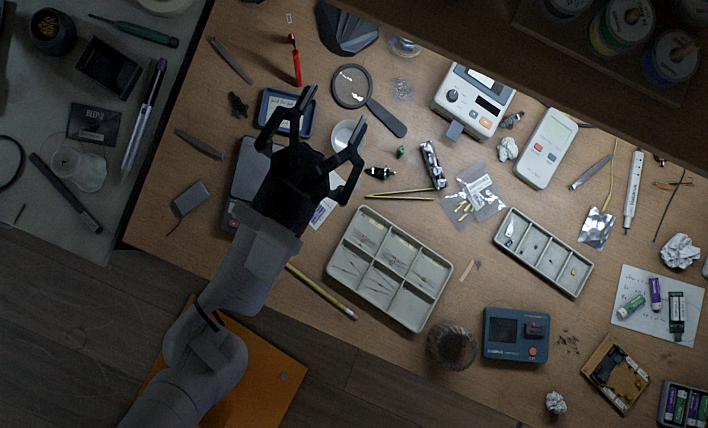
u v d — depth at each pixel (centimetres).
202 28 131.4
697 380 107.2
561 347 106.4
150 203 104.6
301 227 77.5
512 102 108.4
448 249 106.5
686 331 107.4
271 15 107.3
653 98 67.9
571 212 107.8
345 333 104.9
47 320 176.8
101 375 176.6
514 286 106.6
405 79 107.7
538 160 105.6
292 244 71.8
